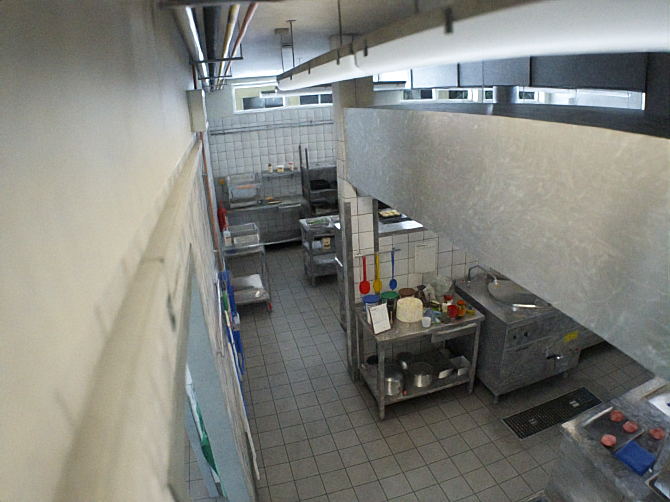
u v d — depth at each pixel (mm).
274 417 3616
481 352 3616
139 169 768
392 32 913
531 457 2929
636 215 920
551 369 3566
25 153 285
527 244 1373
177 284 1058
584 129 1040
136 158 749
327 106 7569
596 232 1064
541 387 3698
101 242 473
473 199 1658
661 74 2176
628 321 982
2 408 202
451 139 1740
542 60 3235
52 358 289
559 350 3508
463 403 3625
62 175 365
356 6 1978
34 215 295
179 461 637
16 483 195
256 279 5939
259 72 6158
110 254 505
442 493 2731
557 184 1187
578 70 2877
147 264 655
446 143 1786
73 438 292
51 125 343
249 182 7334
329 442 3304
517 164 1356
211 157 7296
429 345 4152
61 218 353
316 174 7951
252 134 7368
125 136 669
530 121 1251
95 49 501
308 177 7303
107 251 494
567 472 2029
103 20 543
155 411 588
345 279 3765
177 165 1499
